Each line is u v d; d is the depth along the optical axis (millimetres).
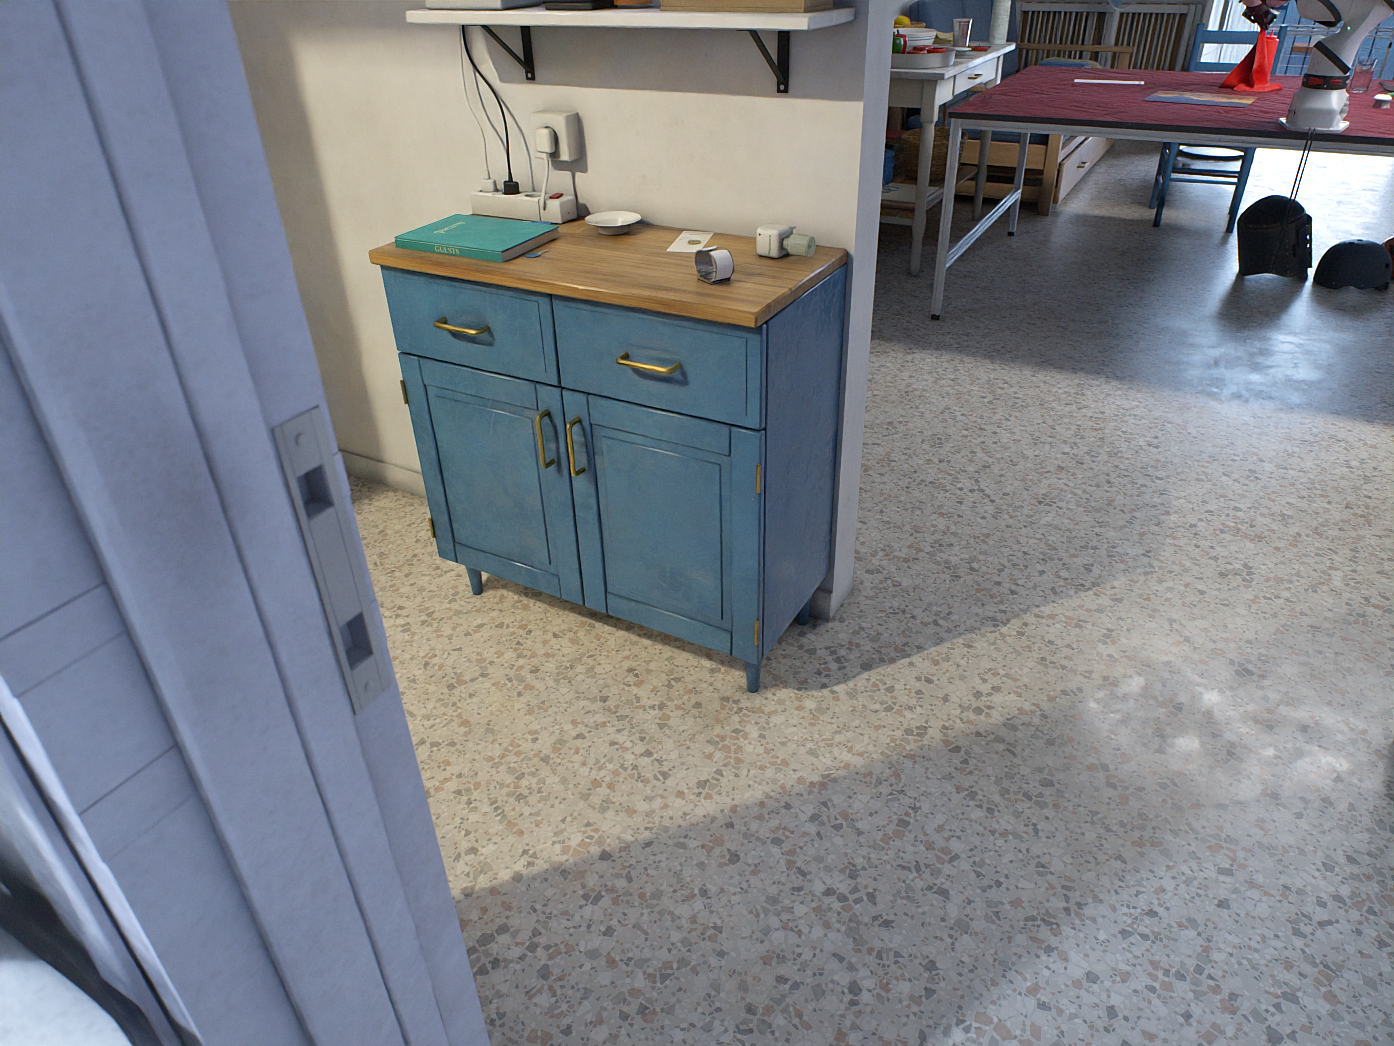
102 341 369
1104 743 1723
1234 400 2920
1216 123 2900
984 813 1595
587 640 2013
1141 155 5953
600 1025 1302
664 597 1788
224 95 402
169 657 429
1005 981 1340
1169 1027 1277
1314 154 5873
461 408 1816
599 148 1784
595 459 1709
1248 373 3089
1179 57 6171
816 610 2053
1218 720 1763
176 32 378
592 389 1624
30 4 320
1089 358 3226
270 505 458
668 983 1352
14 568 373
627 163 1770
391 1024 650
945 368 3185
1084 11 6330
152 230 376
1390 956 1353
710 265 1524
